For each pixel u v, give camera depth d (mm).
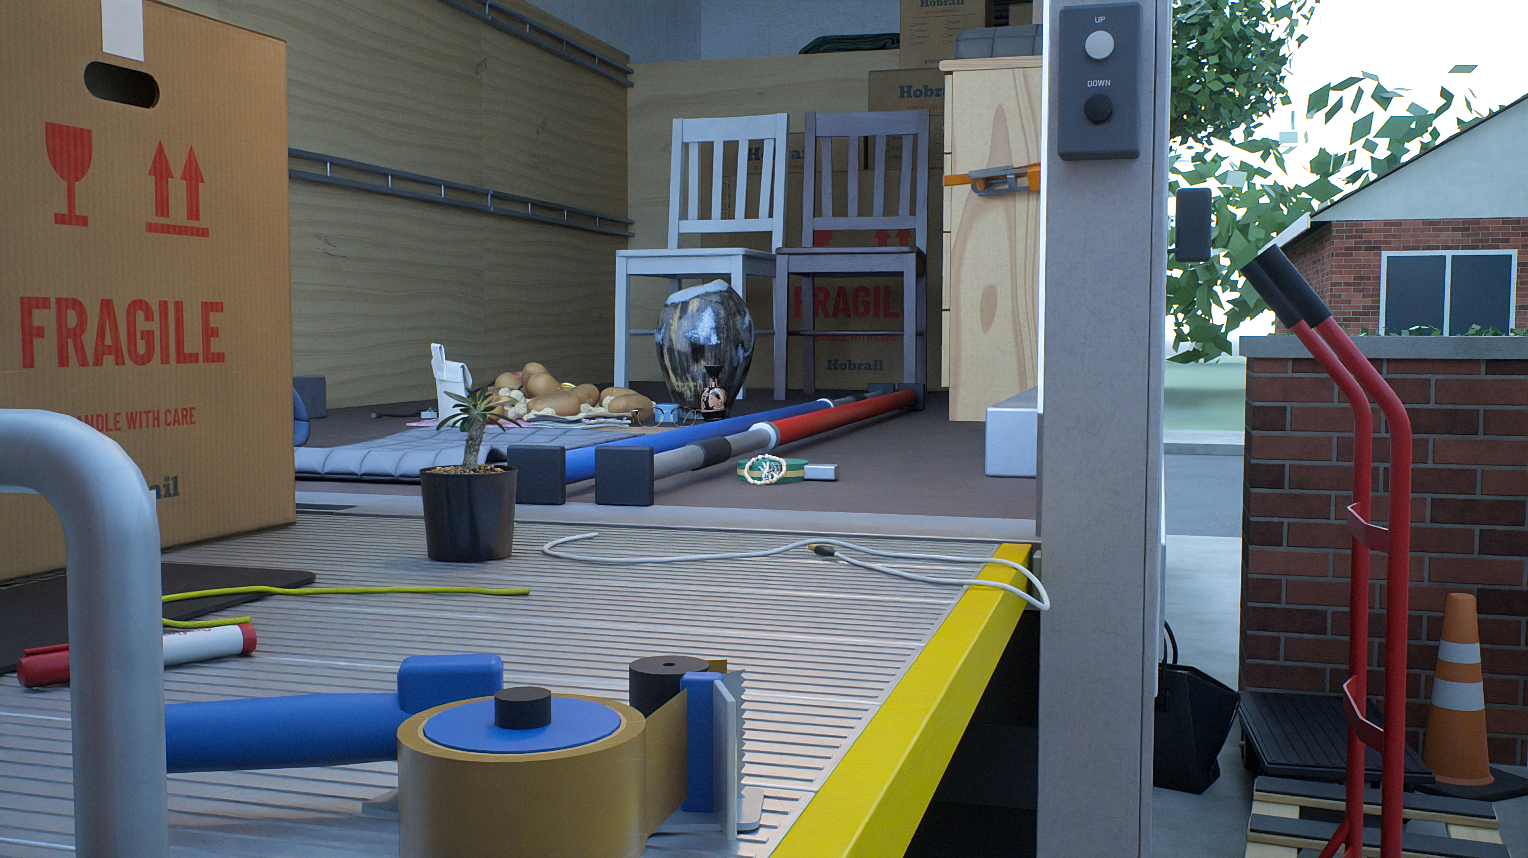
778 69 5477
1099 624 1284
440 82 4198
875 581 1162
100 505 158
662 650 908
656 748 556
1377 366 3539
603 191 5439
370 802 606
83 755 160
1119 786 1289
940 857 2019
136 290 1260
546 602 1074
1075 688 1294
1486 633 3510
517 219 4718
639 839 526
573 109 5147
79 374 1200
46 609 1015
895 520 1532
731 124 4680
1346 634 3601
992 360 3197
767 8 6494
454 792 492
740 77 5522
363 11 3788
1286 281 1758
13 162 1131
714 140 4700
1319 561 3607
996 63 3145
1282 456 3616
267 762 596
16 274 1137
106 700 159
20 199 1139
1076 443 1279
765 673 851
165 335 1294
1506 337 3436
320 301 3622
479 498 1247
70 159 1186
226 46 1364
